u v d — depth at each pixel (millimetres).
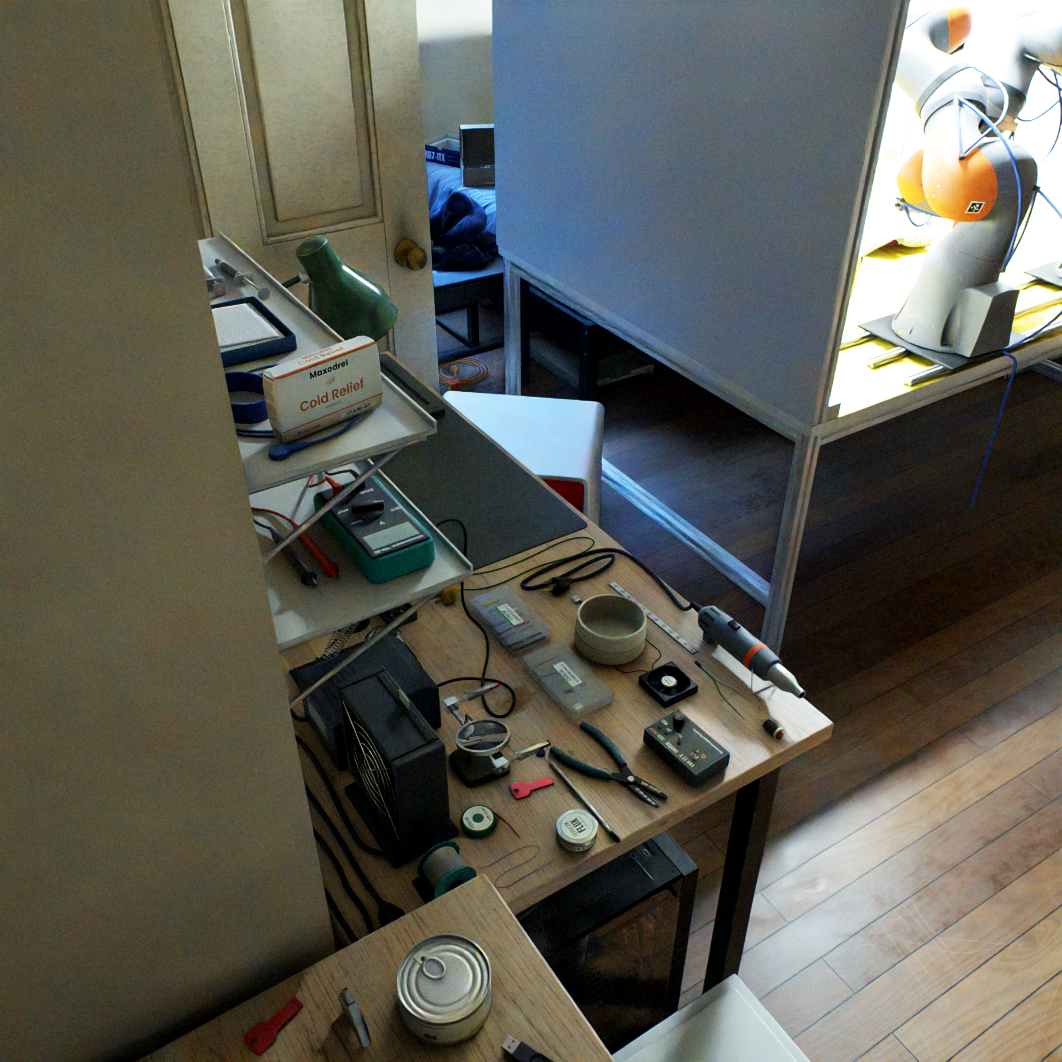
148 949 870
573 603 1604
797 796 2278
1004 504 3211
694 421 3645
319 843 1234
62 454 614
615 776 1310
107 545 660
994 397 3778
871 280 2821
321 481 1079
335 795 1289
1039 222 3184
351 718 1236
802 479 2267
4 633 652
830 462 3417
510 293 3117
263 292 1102
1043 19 2316
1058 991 1914
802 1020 1866
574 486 2297
